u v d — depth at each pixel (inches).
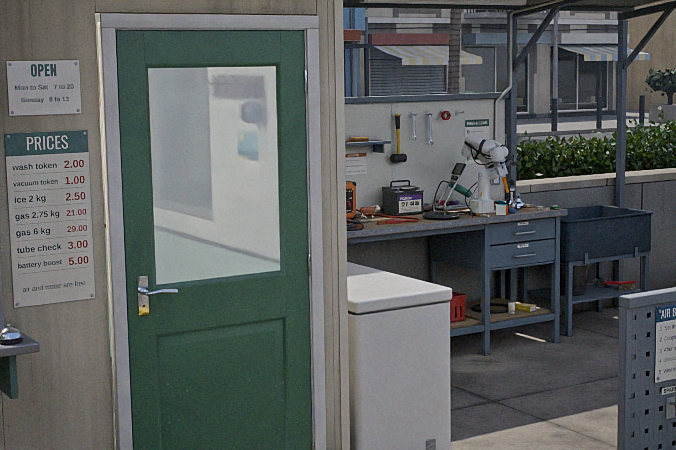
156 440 175.70
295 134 182.59
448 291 206.87
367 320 198.43
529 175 362.69
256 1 177.22
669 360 88.45
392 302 200.76
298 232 184.77
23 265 162.62
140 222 170.62
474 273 320.54
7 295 162.05
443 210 301.01
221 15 173.16
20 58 159.49
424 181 306.94
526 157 352.67
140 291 171.46
